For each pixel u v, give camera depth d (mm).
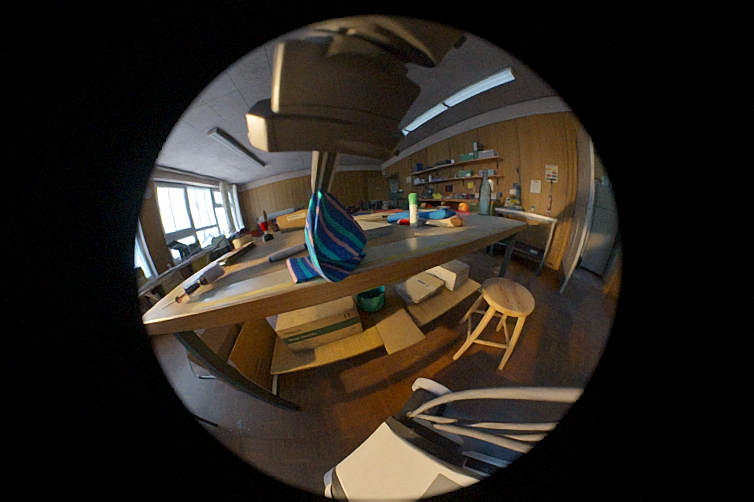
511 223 448
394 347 538
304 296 138
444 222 358
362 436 283
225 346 413
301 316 520
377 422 346
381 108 51
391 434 84
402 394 469
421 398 324
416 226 369
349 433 293
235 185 2936
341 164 4830
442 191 3062
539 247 1308
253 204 3929
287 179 4228
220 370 145
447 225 360
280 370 408
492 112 1099
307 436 246
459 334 747
